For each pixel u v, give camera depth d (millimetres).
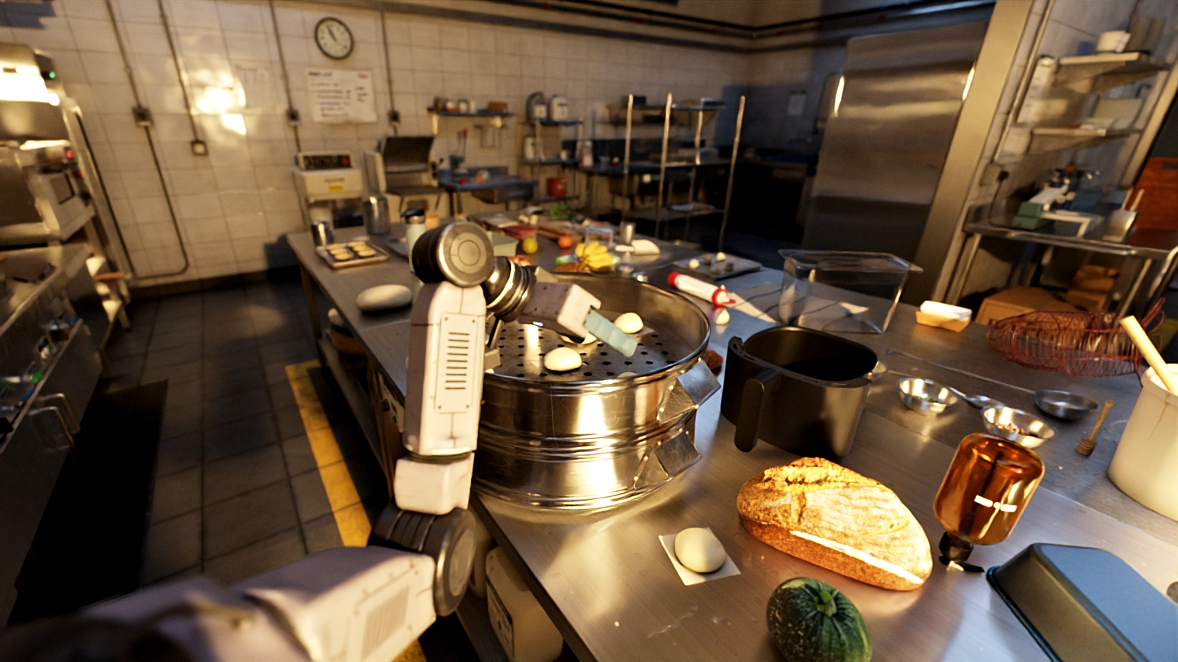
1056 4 2206
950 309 1444
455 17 4551
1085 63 2388
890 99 2533
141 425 2327
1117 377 1145
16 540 1200
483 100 5013
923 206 2515
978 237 2450
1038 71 2318
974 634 569
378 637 346
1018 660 542
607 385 651
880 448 893
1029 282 3364
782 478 701
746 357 896
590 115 5795
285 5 3867
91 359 2038
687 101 4005
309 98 4154
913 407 995
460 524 471
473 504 805
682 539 668
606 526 719
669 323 1015
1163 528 719
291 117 4093
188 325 3456
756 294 1687
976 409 1016
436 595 435
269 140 4107
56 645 179
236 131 3962
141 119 3589
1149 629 499
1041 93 2483
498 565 1067
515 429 690
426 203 4355
